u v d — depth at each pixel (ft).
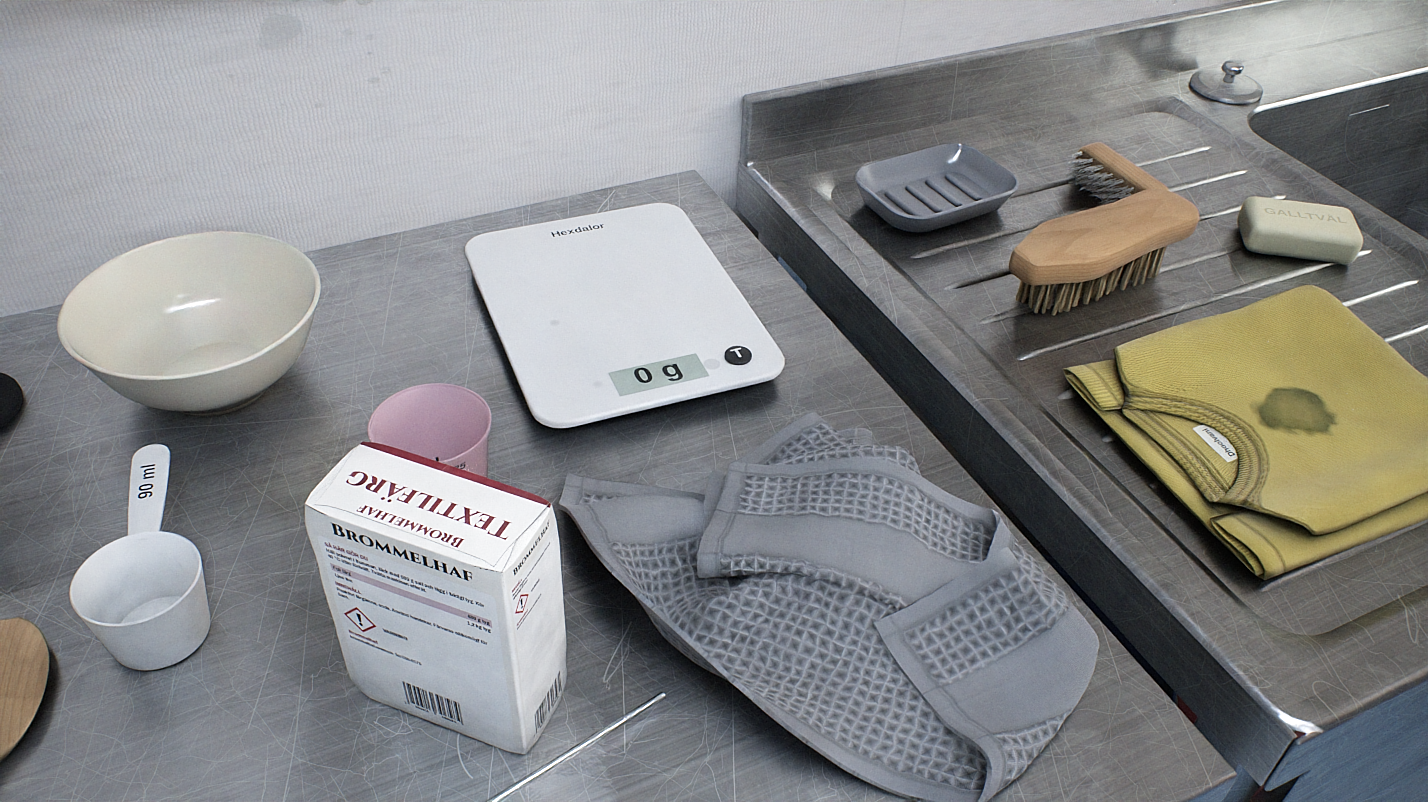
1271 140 3.717
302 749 1.797
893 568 1.997
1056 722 1.848
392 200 2.837
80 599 1.844
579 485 2.221
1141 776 1.820
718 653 1.947
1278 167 3.329
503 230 2.802
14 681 1.848
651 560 2.061
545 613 1.689
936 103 3.366
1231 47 3.792
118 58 2.362
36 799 1.716
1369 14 4.008
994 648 1.952
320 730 1.823
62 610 1.976
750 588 1.959
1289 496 2.238
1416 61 3.909
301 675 1.898
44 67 2.311
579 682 1.910
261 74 2.510
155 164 2.527
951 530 2.148
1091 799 1.786
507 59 2.743
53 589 2.009
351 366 2.490
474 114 2.793
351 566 1.634
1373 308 2.845
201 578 1.875
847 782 1.792
